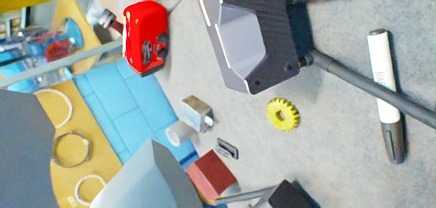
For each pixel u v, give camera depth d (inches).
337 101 12.76
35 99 4.47
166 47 20.20
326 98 13.08
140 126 73.50
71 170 62.15
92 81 68.91
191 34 17.67
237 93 17.16
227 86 12.78
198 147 23.47
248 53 11.07
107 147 67.33
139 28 17.19
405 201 12.65
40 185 3.15
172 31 18.88
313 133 14.51
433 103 10.17
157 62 20.25
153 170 5.08
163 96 78.90
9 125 3.63
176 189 4.82
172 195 4.62
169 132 21.94
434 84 9.89
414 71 10.13
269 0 10.74
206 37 16.84
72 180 61.88
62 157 61.66
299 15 12.18
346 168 14.07
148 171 5.16
